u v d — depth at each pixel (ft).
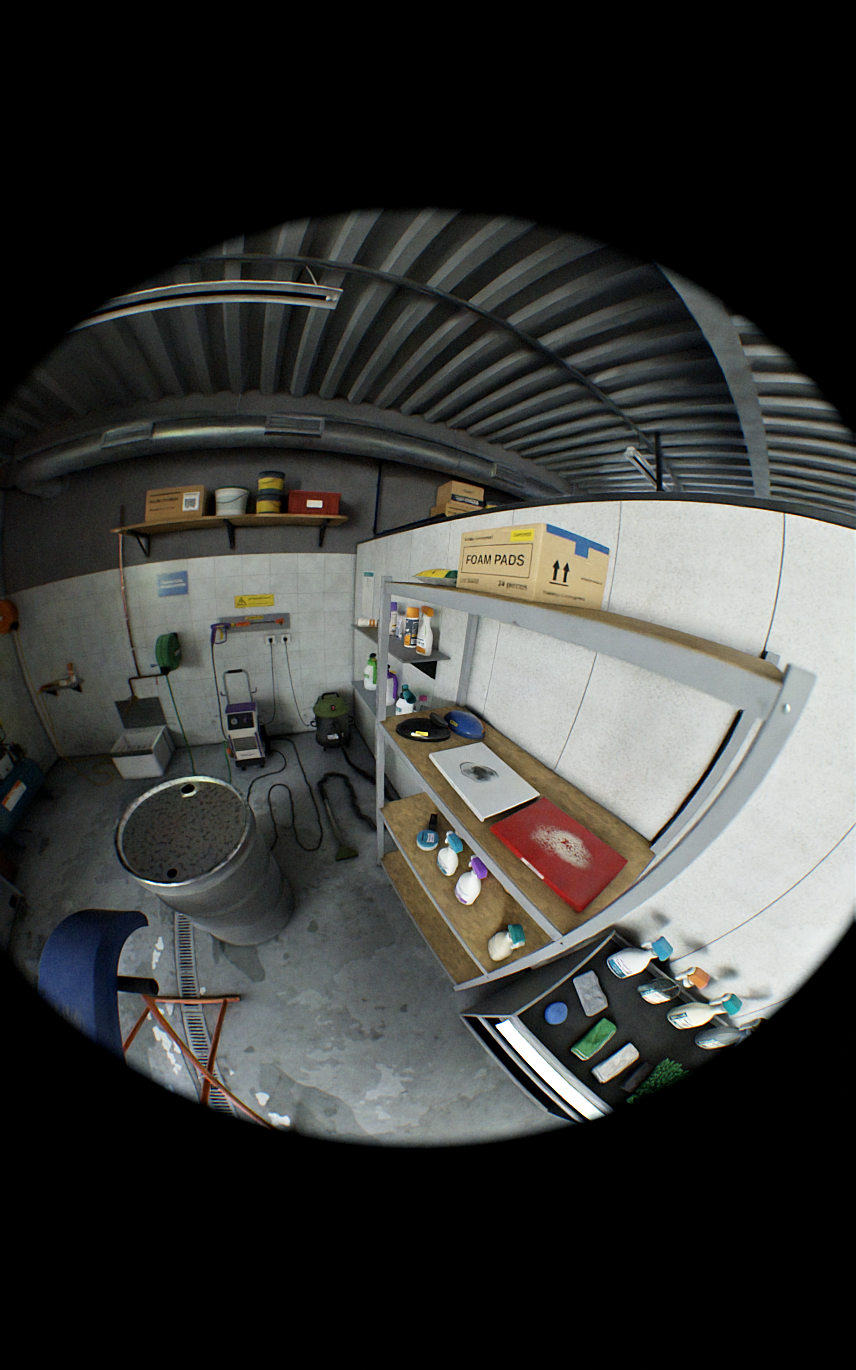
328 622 8.642
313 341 2.763
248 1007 1.658
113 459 2.730
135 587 5.404
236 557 6.587
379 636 3.121
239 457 5.316
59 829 2.986
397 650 4.457
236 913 2.444
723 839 1.090
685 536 1.286
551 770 2.715
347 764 8.283
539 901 1.328
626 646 0.862
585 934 0.916
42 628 3.929
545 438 6.918
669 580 1.494
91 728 5.747
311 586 7.946
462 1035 1.653
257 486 5.967
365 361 3.875
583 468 8.736
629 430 4.784
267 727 9.016
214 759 7.501
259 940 2.890
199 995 1.525
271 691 8.630
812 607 0.591
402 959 3.061
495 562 1.830
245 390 4.210
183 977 1.762
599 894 1.297
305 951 2.964
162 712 7.020
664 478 6.919
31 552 2.903
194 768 6.904
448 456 6.003
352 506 7.427
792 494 2.660
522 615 1.311
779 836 0.690
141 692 6.476
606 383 3.164
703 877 1.138
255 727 7.086
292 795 6.726
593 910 1.187
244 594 7.120
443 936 3.298
